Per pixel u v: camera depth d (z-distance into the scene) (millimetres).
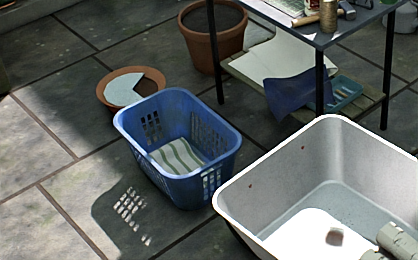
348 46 3967
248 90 3656
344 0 2884
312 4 2727
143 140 3240
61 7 4342
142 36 4091
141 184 3120
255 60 3452
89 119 3491
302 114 3117
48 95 3655
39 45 4035
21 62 3901
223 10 3781
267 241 2332
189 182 2827
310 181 2499
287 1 2879
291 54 3465
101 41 4057
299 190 2466
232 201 2254
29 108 3571
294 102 3163
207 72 3758
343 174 2530
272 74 3353
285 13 2810
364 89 3255
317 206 2454
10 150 3317
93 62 3888
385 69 3157
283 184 2406
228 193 2237
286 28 2737
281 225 2387
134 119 3167
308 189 2498
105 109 3553
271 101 3203
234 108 3539
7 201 3053
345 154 2505
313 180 2510
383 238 2248
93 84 3724
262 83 3303
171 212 2983
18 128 3446
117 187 3108
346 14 2744
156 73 3600
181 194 2887
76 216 2975
